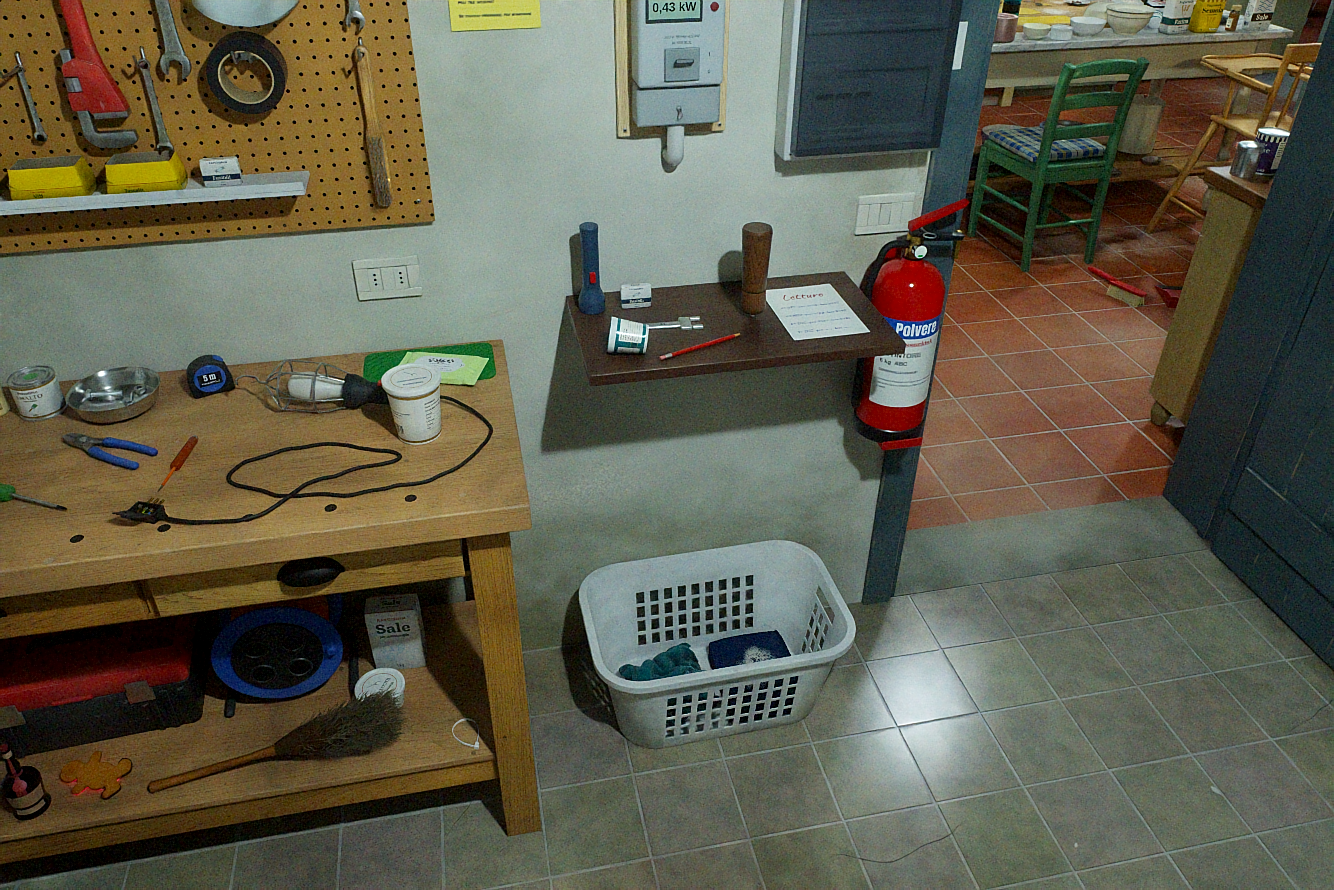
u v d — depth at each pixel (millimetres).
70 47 1539
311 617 1905
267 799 1875
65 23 1520
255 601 1602
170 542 1464
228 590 1579
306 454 1651
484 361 1889
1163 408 3304
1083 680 2410
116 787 1845
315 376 1712
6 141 1592
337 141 1698
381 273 1857
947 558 2778
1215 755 2229
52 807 1822
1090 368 3658
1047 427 3331
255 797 1854
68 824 1793
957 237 1959
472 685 2067
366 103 1653
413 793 2138
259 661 1919
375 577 1626
